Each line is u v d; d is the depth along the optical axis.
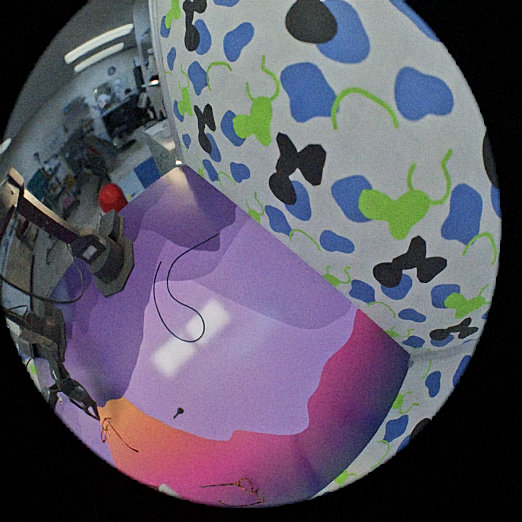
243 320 0.332
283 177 0.301
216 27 0.152
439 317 0.105
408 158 0.107
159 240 0.443
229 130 0.327
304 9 0.072
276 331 0.316
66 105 1.275
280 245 0.440
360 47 0.072
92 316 0.280
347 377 0.227
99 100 1.734
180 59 0.259
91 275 0.353
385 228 0.181
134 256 0.409
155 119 1.304
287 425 0.176
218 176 0.498
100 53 0.967
